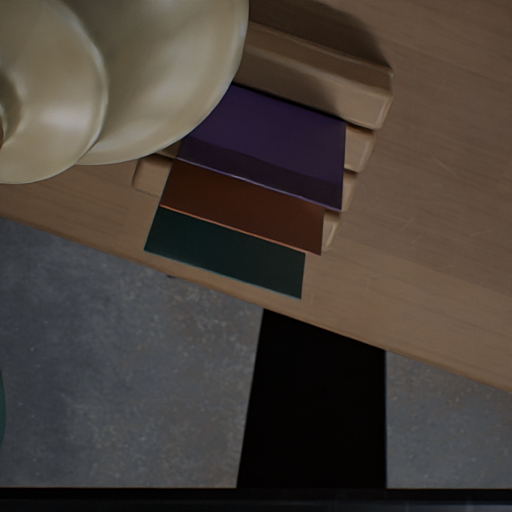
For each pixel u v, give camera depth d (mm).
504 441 1727
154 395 1737
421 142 469
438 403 1703
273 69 432
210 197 402
